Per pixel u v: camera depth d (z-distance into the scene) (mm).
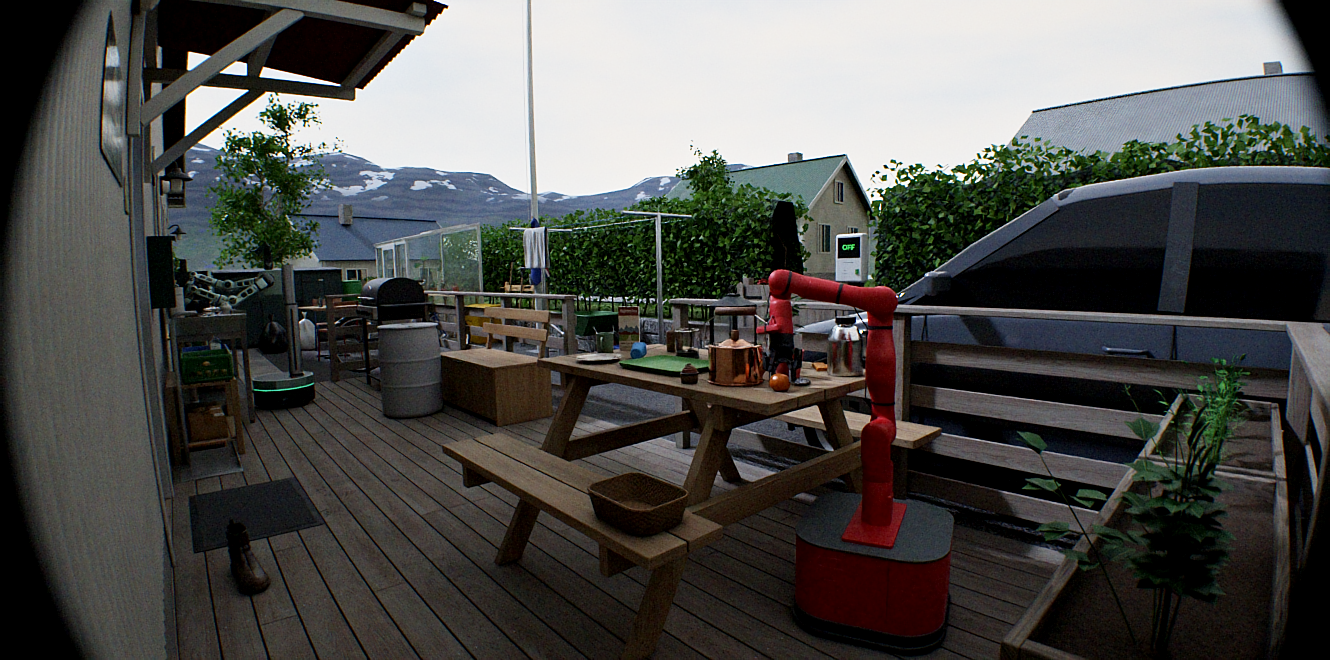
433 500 2918
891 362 1798
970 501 2463
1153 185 2122
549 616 1903
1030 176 4418
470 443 2342
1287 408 1508
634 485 1729
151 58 2612
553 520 2671
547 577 2160
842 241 4871
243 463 3455
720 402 1776
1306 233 1701
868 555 1670
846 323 2025
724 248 6723
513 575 2174
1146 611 704
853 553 1690
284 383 4946
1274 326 1580
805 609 1800
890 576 1649
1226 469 1093
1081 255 2273
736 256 6572
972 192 4564
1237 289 1858
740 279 6521
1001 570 2096
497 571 2204
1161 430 1396
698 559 2288
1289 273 1735
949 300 2653
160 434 2793
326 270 10297
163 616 1460
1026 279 2420
